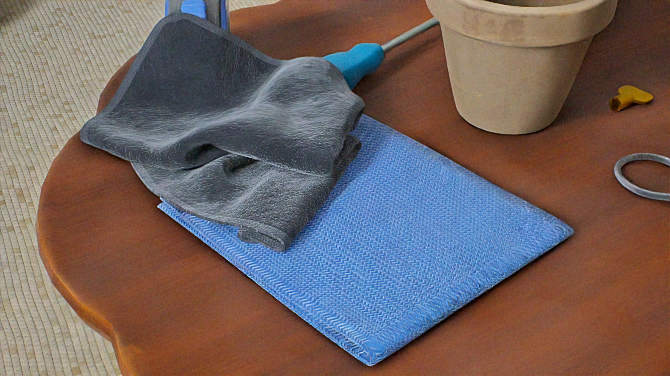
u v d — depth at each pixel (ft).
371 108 2.282
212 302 1.781
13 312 3.782
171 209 1.972
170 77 2.204
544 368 1.667
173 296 1.792
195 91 2.216
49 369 3.560
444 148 2.162
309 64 2.215
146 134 2.153
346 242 1.886
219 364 1.666
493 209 1.963
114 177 2.067
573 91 2.349
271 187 1.953
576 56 2.083
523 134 2.207
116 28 5.519
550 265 1.869
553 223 1.928
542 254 1.893
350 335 1.681
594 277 1.844
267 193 1.937
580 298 1.800
